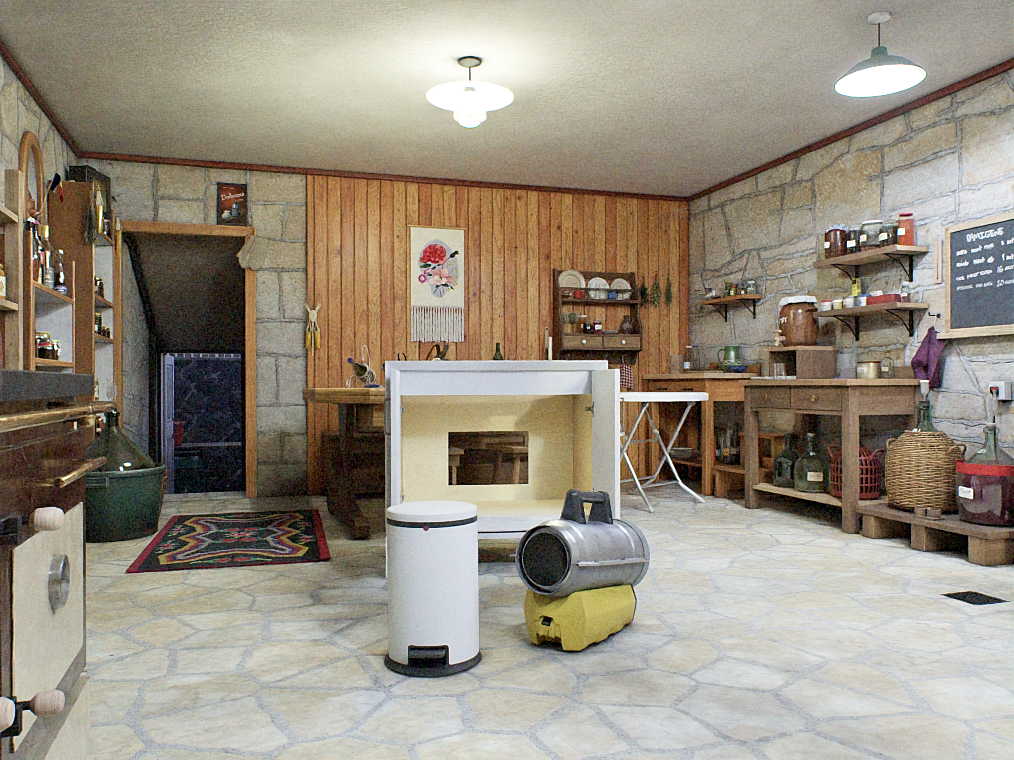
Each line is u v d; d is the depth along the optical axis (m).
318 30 3.453
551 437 3.838
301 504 5.249
